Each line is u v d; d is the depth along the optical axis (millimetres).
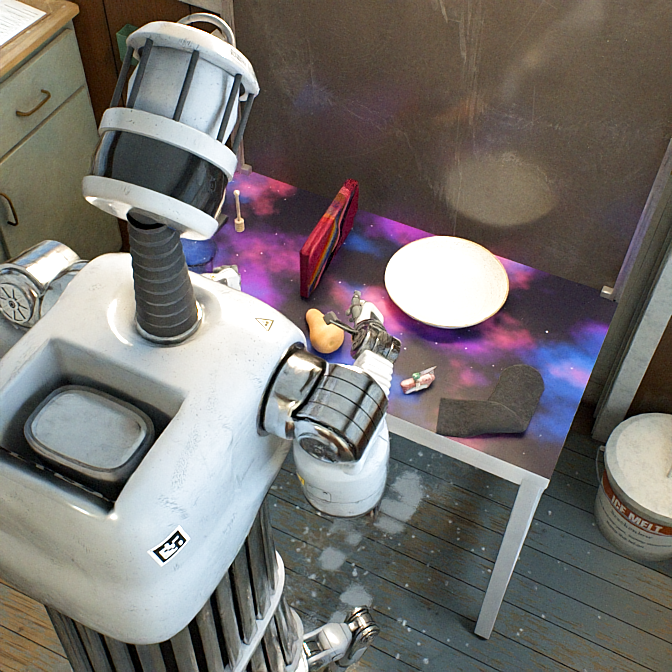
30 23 2311
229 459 1047
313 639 2032
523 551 2442
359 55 1856
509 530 1897
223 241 2071
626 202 1820
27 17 2326
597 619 2335
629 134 1718
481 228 2025
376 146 1996
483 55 1735
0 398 1028
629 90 1660
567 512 2518
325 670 2194
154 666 1258
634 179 1778
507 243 2022
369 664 2248
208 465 1009
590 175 1813
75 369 1094
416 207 2066
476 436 1756
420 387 1810
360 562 2410
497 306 1913
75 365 1087
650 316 2262
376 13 1775
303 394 1088
